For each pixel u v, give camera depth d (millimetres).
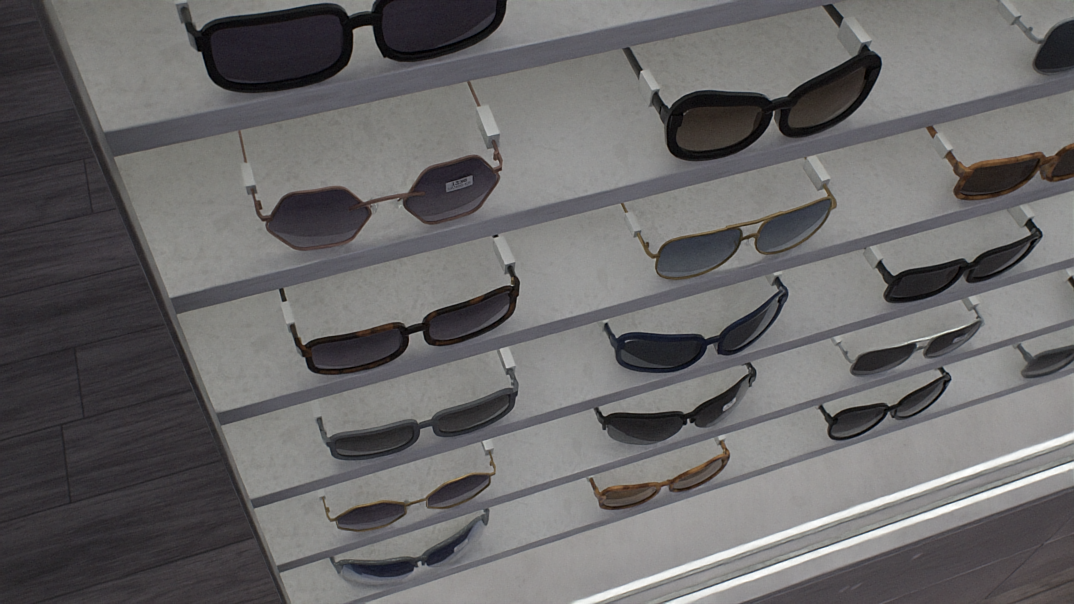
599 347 841
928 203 782
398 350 676
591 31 513
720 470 1034
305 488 769
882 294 884
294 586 966
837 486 1200
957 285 893
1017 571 1513
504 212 602
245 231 586
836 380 976
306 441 782
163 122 467
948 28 712
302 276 582
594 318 722
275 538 865
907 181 794
